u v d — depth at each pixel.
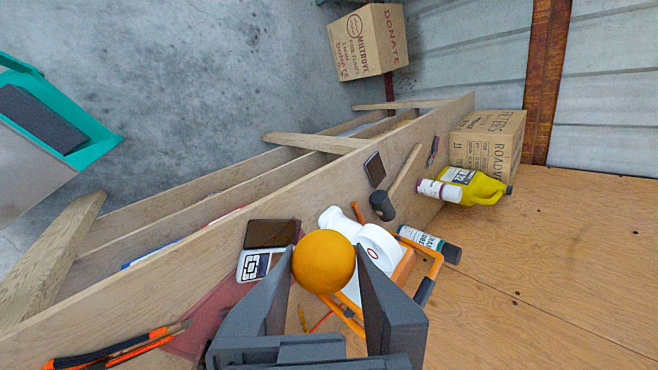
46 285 0.345
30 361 0.226
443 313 0.645
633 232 0.752
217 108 1.113
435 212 1.054
